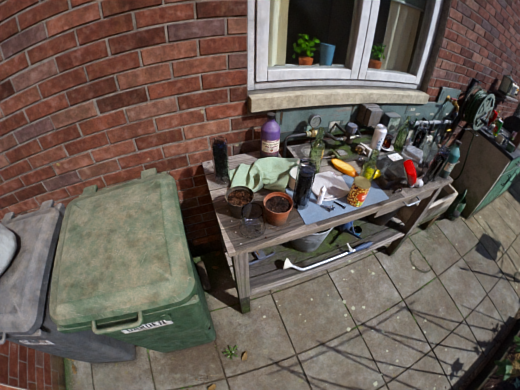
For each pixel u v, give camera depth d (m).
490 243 1.754
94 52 0.618
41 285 0.539
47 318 0.530
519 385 0.676
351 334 1.324
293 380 1.138
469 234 1.850
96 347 0.791
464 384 0.937
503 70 1.336
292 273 1.326
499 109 1.808
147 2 0.570
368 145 1.282
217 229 1.580
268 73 0.981
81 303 0.507
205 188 1.289
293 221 0.890
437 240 1.818
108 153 0.928
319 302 1.489
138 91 0.799
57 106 0.682
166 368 1.151
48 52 0.528
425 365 1.105
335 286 1.572
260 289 1.256
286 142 1.148
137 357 1.176
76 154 0.863
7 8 0.321
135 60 0.707
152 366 1.149
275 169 1.083
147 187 0.808
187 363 1.188
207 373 1.156
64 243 0.624
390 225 1.569
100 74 0.685
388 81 1.214
